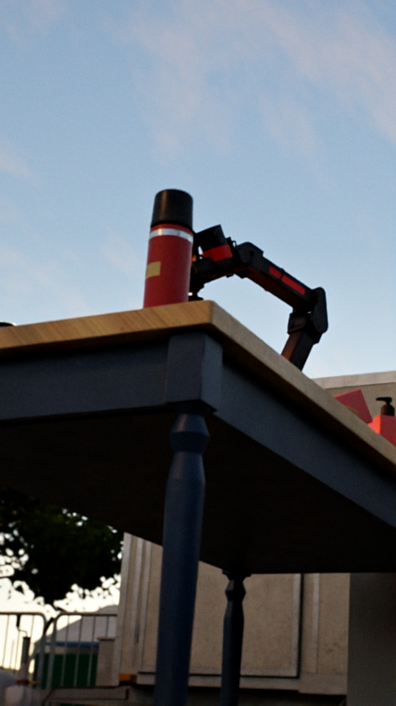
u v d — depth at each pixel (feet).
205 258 8.512
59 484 7.740
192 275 8.297
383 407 8.973
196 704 19.008
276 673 17.841
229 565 10.423
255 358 6.177
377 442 7.791
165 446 6.618
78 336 6.080
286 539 9.058
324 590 18.008
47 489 7.912
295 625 17.949
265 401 6.540
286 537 8.979
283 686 17.803
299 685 17.690
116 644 19.392
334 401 7.143
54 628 28.135
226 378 6.121
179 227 6.449
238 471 7.065
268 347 6.324
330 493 7.461
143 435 6.424
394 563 9.756
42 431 6.487
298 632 17.917
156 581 19.347
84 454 6.920
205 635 18.613
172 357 5.831
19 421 6.321
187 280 6.416
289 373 6.551
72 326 6.121
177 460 5.655
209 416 5.986
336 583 17.954
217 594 18.749
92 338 6.049
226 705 10.395
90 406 6.061
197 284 8.278
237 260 8.638
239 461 6.831
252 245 8.759
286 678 17.824
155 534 9.228
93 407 6.049
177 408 5.754
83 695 20.590
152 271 6.379
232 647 10.548
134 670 19.090
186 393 5.722
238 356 6.163
